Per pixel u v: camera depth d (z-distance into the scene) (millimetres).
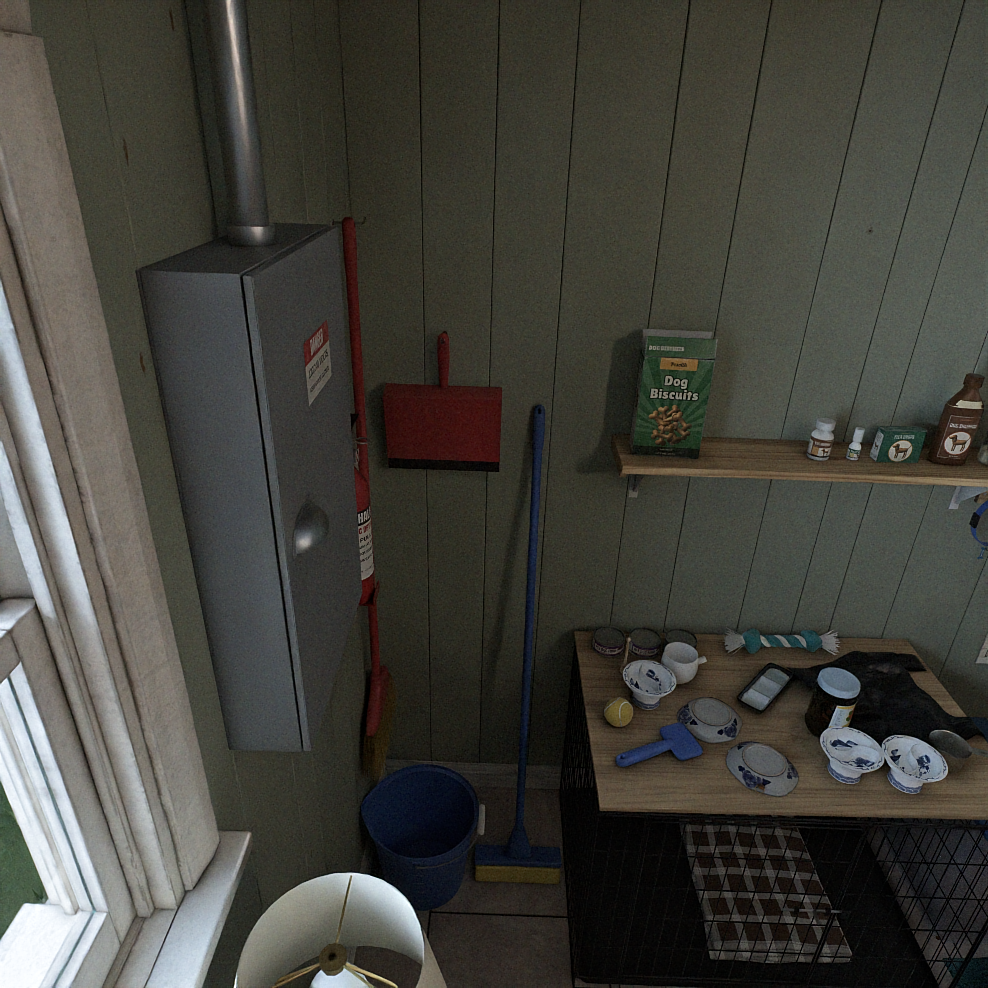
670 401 1576
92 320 562
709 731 1642
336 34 1359
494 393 1656
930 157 1463
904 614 1987
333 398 986
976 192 1492
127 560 638
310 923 791
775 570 1929
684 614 2001
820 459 1642
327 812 1523
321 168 1287
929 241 1538
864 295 1592
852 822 1479
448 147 1472
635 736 1648
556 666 2096
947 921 1891
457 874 1924
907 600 1965
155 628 688
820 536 1878
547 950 1860
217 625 842
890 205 1506
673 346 1525
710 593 1967
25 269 501
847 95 1416
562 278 1588
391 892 741
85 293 552
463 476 1817
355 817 1846
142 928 776
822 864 2091
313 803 1399
